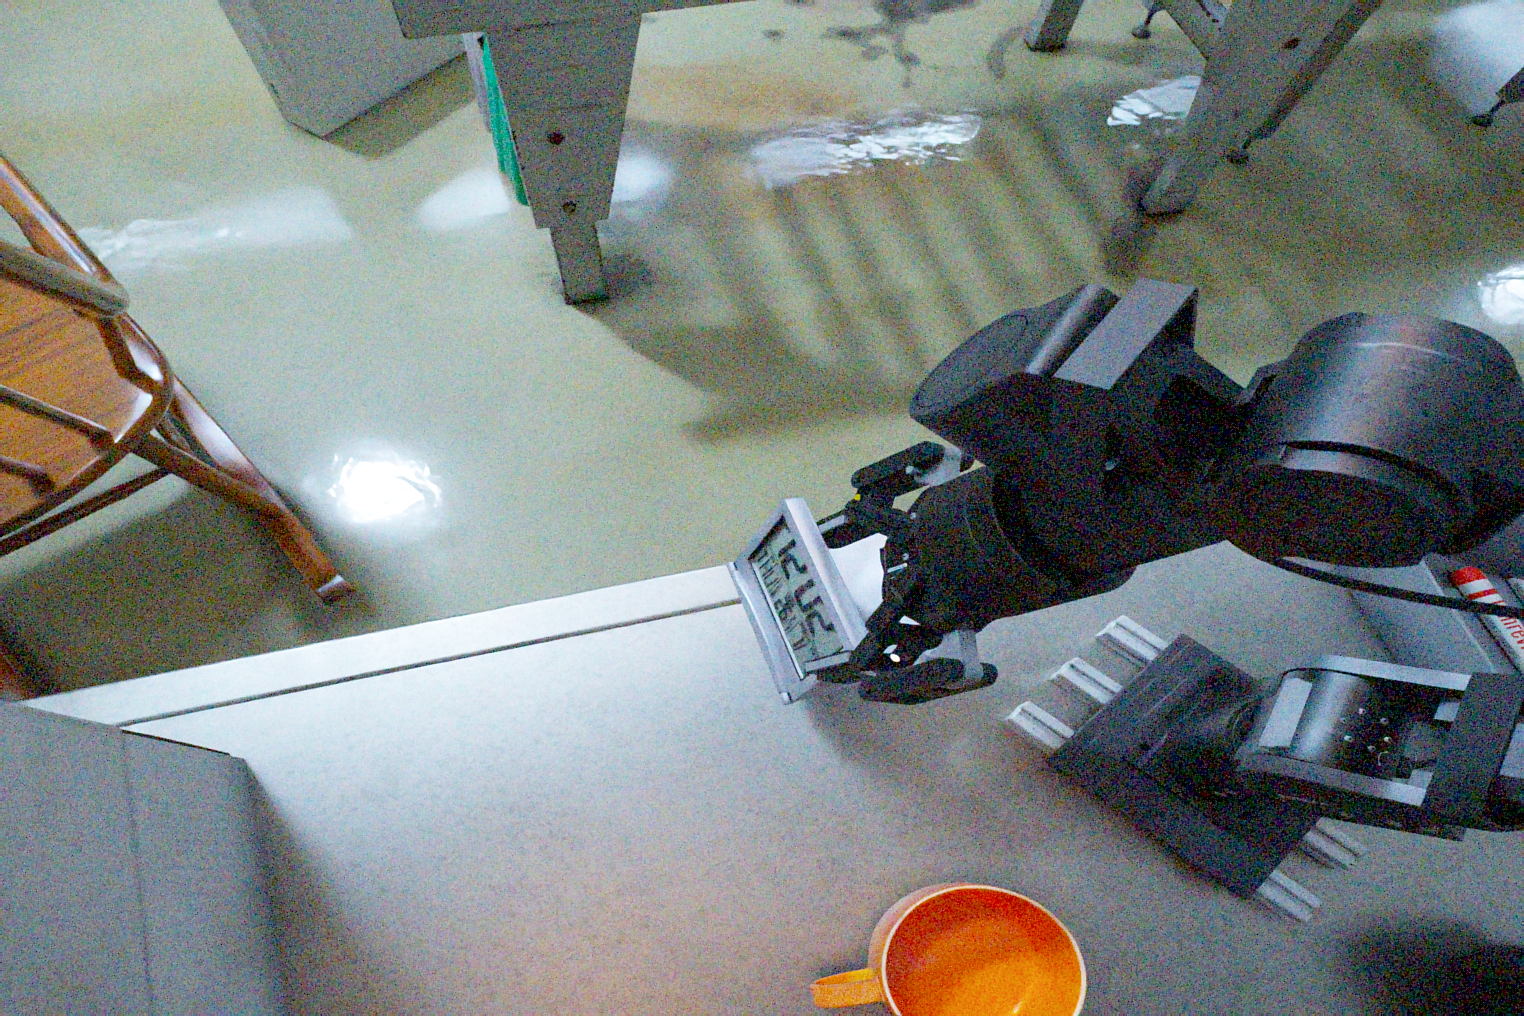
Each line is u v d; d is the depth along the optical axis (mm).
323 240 1782
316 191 1834
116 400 1137
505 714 632
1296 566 344
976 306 1781
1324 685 492
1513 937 598
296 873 583
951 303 1781
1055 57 2096
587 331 1717
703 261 1800
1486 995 556
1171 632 679
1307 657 510
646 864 594
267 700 629
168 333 1675
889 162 1934
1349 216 1924
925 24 2126
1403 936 595
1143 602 688
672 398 1662
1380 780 446
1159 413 314
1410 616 649
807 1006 563
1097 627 678
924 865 601
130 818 462
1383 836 622
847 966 574
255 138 1887
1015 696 653
